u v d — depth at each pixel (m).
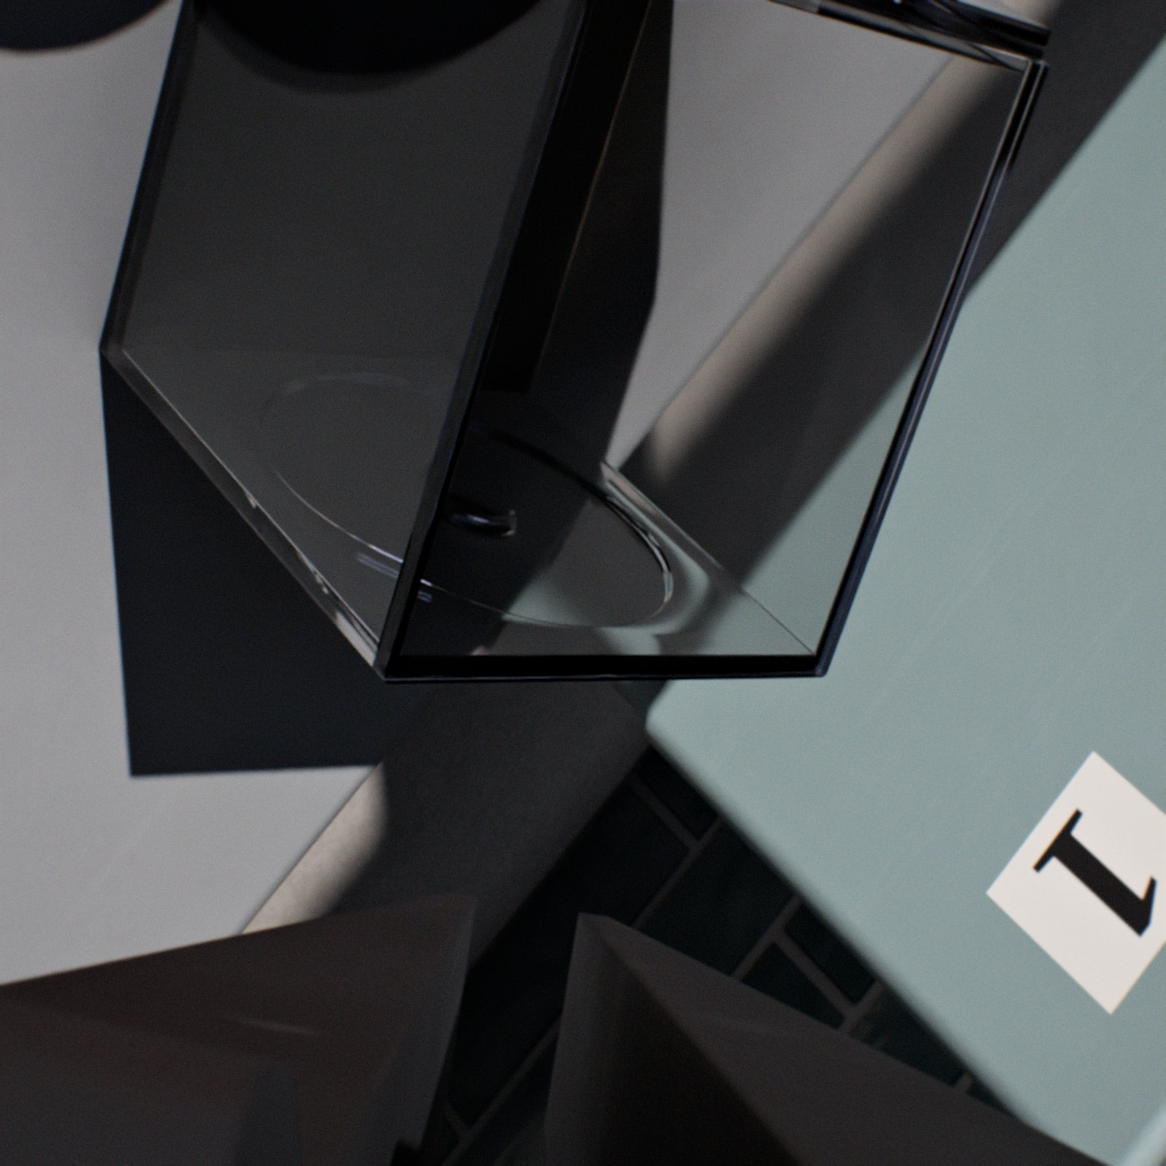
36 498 0.303
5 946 0.334
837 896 0.482
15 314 0.289
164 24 0.284
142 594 0.322
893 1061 0.089
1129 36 1.614
